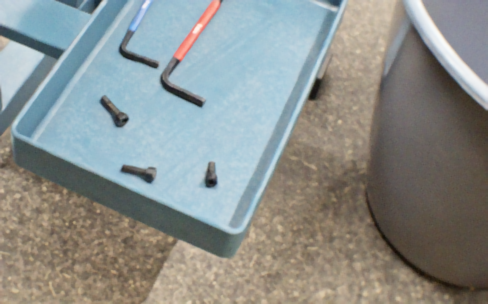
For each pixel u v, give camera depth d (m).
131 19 0.588
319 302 0.686
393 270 0.708
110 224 0.719
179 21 0.591
